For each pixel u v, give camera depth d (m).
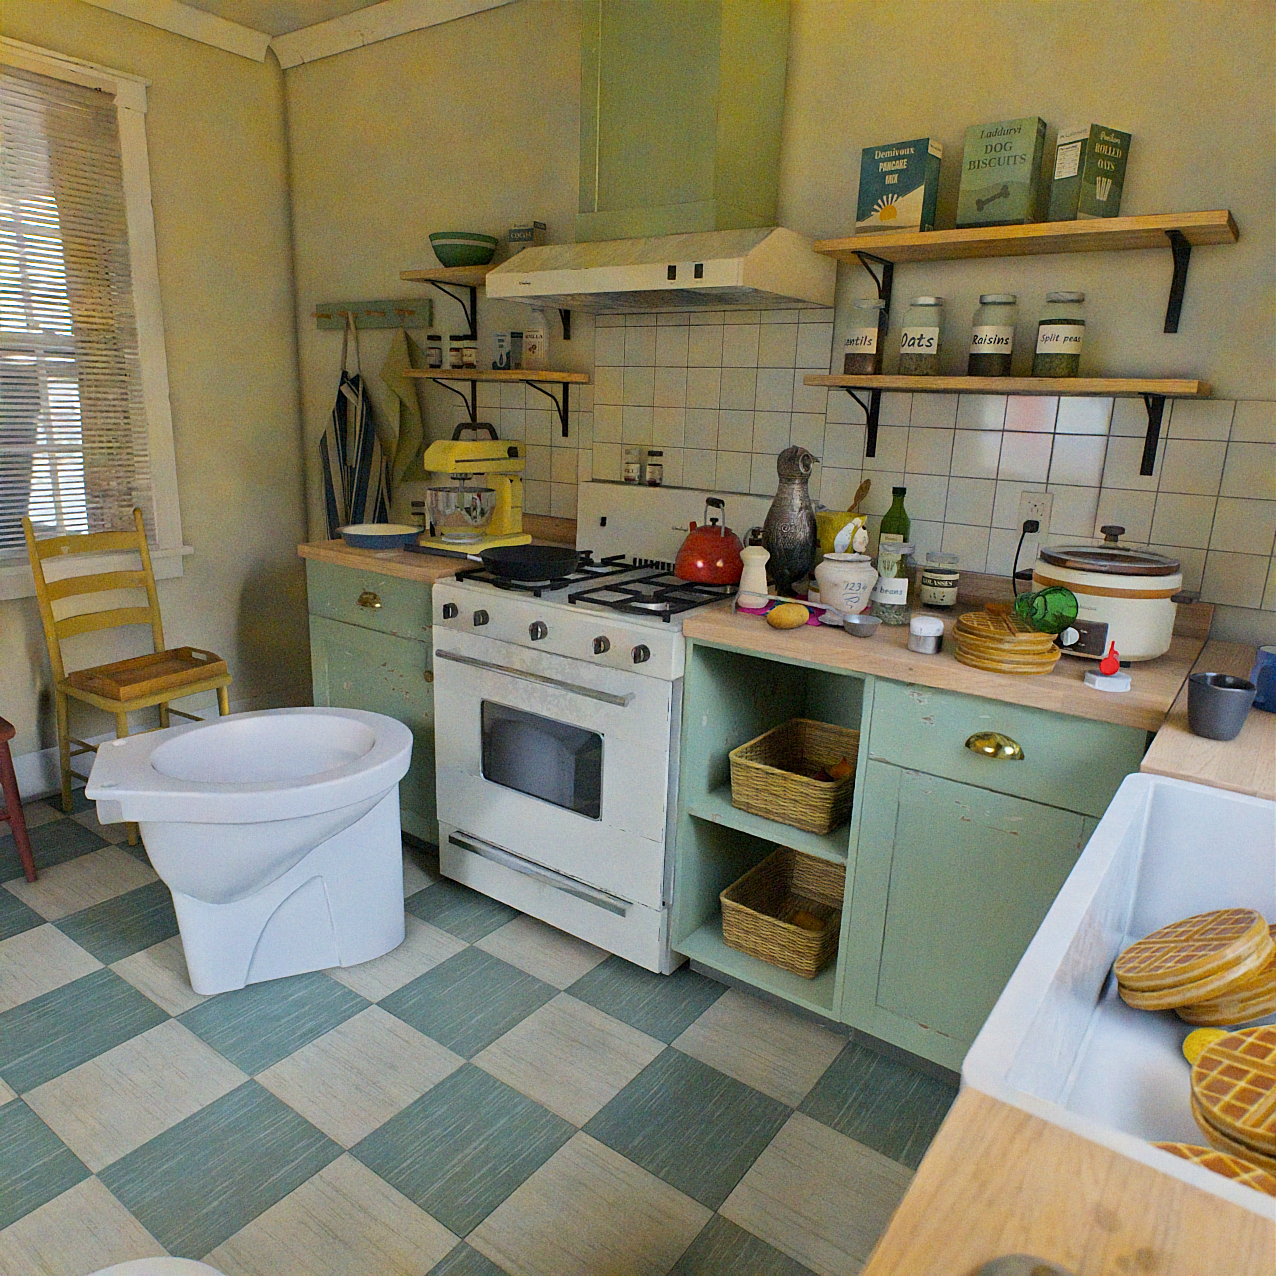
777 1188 1.656
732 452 2.547
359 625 2.672
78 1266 1.464
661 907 2.136
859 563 1.906
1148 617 1.679
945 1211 0.534
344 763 2.359
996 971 1.734
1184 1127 0.925
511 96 2.773
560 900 2.328
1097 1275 0.498
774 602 2.153
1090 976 1.005
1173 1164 0.586
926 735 1.722
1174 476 1.942
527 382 2.704
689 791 2.097
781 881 2.411
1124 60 1.866
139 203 3.021
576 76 2.627
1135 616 1.676
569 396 2.844
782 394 2.429
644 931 2.179
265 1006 2.094
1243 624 1.923
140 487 3.199
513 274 2.302
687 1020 2.097
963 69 2.041
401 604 2.543
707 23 2.044
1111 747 1.536
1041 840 1.632
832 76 2.210
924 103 2.101
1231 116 1.782
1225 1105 0.848
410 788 2.684
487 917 2.483
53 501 2.954
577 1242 1.536
